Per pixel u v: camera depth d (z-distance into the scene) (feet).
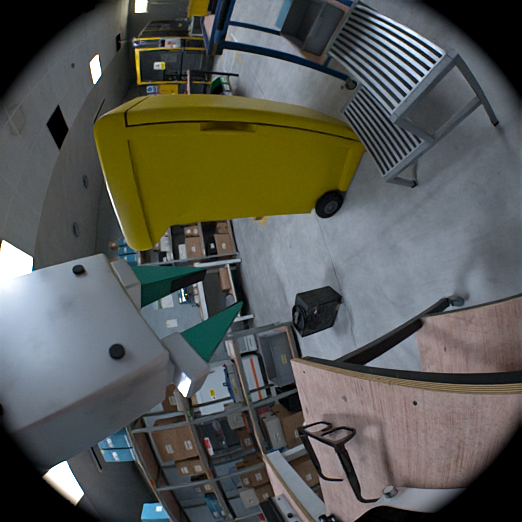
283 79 5.063
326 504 0.993
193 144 2.324
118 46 10.459
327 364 1.106
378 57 1.140
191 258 11.893
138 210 2.669
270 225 7.780
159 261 12.319
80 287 0.233
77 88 6.784
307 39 2.038
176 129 2.061
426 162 2.233
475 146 1.497
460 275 2.038
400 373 0.661
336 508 0.854
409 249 2.798
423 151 1.697
